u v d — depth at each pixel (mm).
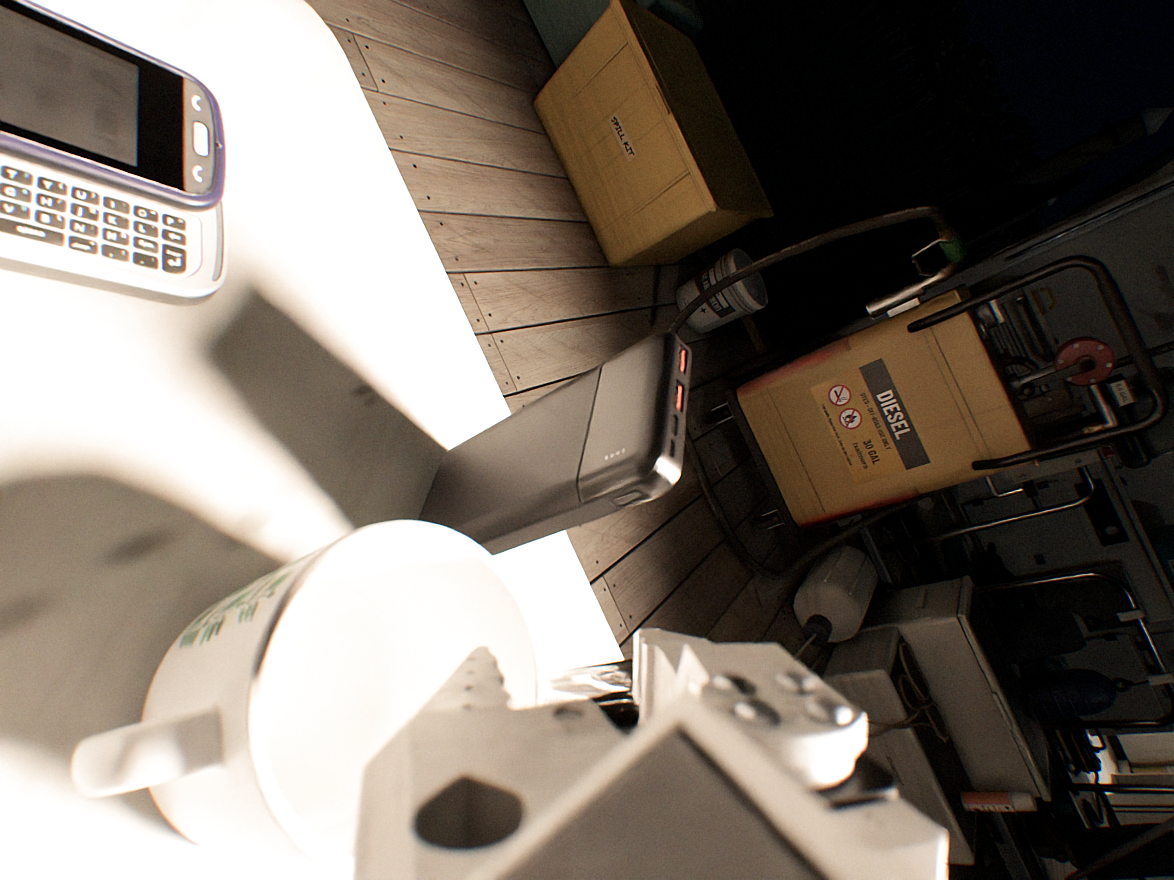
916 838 71
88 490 198
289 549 238
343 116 339
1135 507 3961
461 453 284
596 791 51
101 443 205
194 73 280
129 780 134
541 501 212
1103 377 1531
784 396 1771
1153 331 3713
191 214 243
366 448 277
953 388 1535
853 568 1948
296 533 242
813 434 1752
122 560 199
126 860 175
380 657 242
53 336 206
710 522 1743
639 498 193
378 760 83
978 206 7525
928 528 3554
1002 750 1915
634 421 198
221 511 225
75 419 202
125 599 196
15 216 199
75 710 178
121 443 209
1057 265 1311
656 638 155
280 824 132
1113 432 1330
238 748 135
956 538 2902
